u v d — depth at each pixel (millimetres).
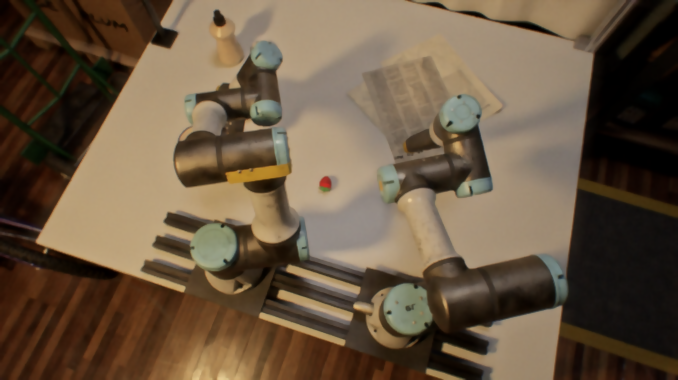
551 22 1278
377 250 1067
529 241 1075
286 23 1313
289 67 1257
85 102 2036
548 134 1180
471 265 1054
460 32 1301
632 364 1638
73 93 2054
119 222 1093
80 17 1861
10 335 1677
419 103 1211
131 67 2020
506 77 1244
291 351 1655
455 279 586
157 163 1150
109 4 1694
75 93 2054
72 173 1729
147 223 1092
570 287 1736
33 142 1715
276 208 759
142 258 1061
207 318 1698
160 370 1632
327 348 1659
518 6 1260
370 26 1309
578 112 1204
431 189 690
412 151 907
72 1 1768
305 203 1110
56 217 1098
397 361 944
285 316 983
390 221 1093
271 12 1328
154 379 1621
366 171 1142
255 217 829
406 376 1624
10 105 2039
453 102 702
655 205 1859
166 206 1108
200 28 1307
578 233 1814
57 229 1087
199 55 1272
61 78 2091
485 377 966
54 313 1706
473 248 1069
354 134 1180
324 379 1621
